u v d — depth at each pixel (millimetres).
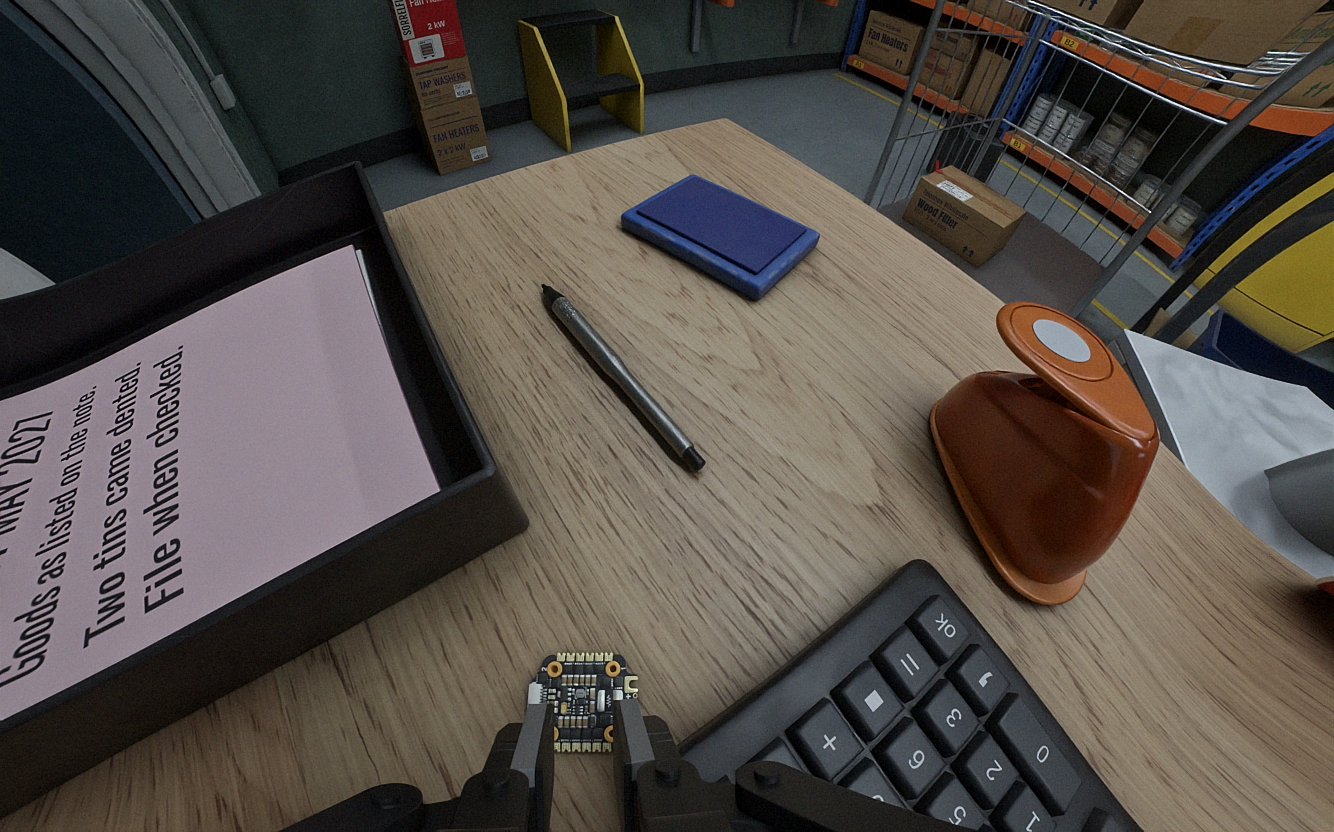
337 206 251
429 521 129
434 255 267
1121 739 128
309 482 166
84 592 130
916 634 141
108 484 156
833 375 225
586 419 203
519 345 226
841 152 1995
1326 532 246
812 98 2412
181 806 106
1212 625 151
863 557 172
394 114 1677
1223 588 161
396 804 62
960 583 166
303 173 1616
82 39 688
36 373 191
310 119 1496
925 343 242
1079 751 118
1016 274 1250
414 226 284
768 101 2323
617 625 154
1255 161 1527
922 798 111
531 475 186
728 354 229
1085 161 1914
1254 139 1506
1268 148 1488
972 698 126
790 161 359
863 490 189
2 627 121
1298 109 1225
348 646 143
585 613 156
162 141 861
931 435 207
